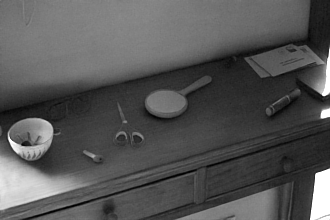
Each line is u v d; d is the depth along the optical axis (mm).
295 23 2234
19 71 1896
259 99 1984
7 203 1616
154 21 2017
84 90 2002
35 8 1850
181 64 2108
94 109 1926
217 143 1818
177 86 2027
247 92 2011
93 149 1786
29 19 1854
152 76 2067
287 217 2472
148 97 1956
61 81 1961
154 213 1822
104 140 1817
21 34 1860
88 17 1925
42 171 1712
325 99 1979
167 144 1810
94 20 1936
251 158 1893
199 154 1782
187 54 2104
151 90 2008
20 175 1697
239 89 2022
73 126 1862
